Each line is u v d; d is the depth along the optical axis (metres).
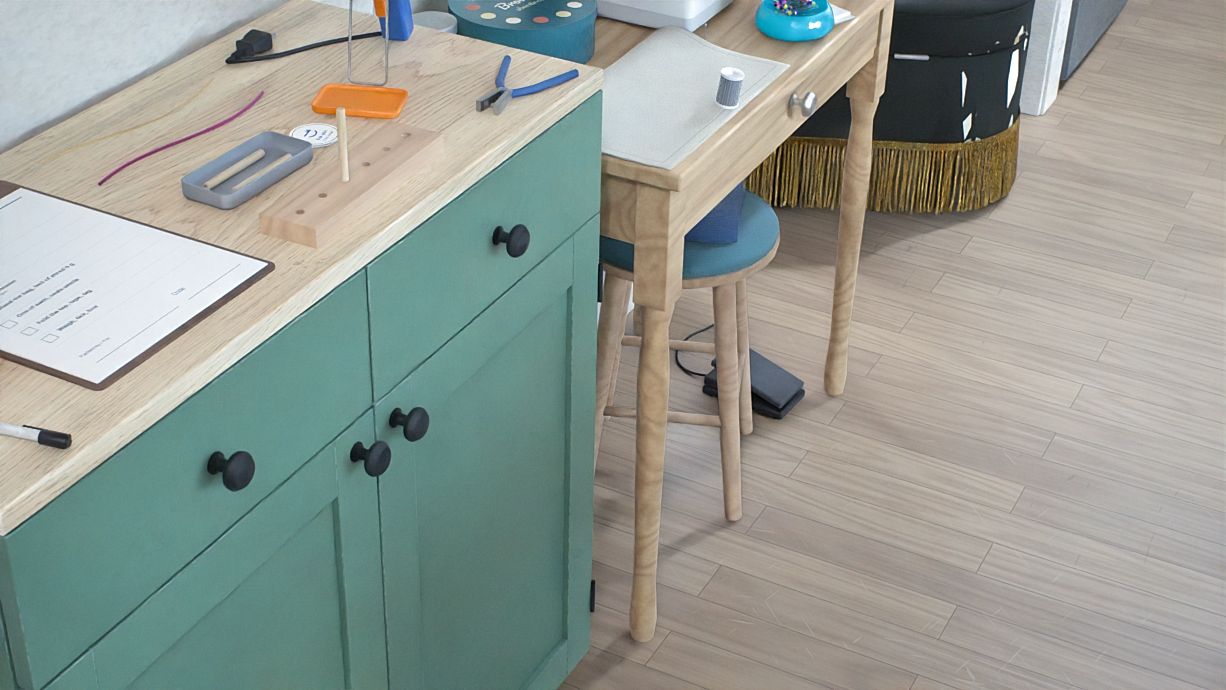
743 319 2.822
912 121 3.498
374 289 1.653
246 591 1.611
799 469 2.886
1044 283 3.409
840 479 2.867
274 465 1.582
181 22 1.968
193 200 1.679
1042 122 4.013
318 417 1.626
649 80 2.306
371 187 1.667
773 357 3.165
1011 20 3.434
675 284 2.237
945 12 3.381
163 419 1.421
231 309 1.518
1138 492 2.859
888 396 3.071
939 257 3.483
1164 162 3.859
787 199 3.648
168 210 1.662
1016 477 2.884
